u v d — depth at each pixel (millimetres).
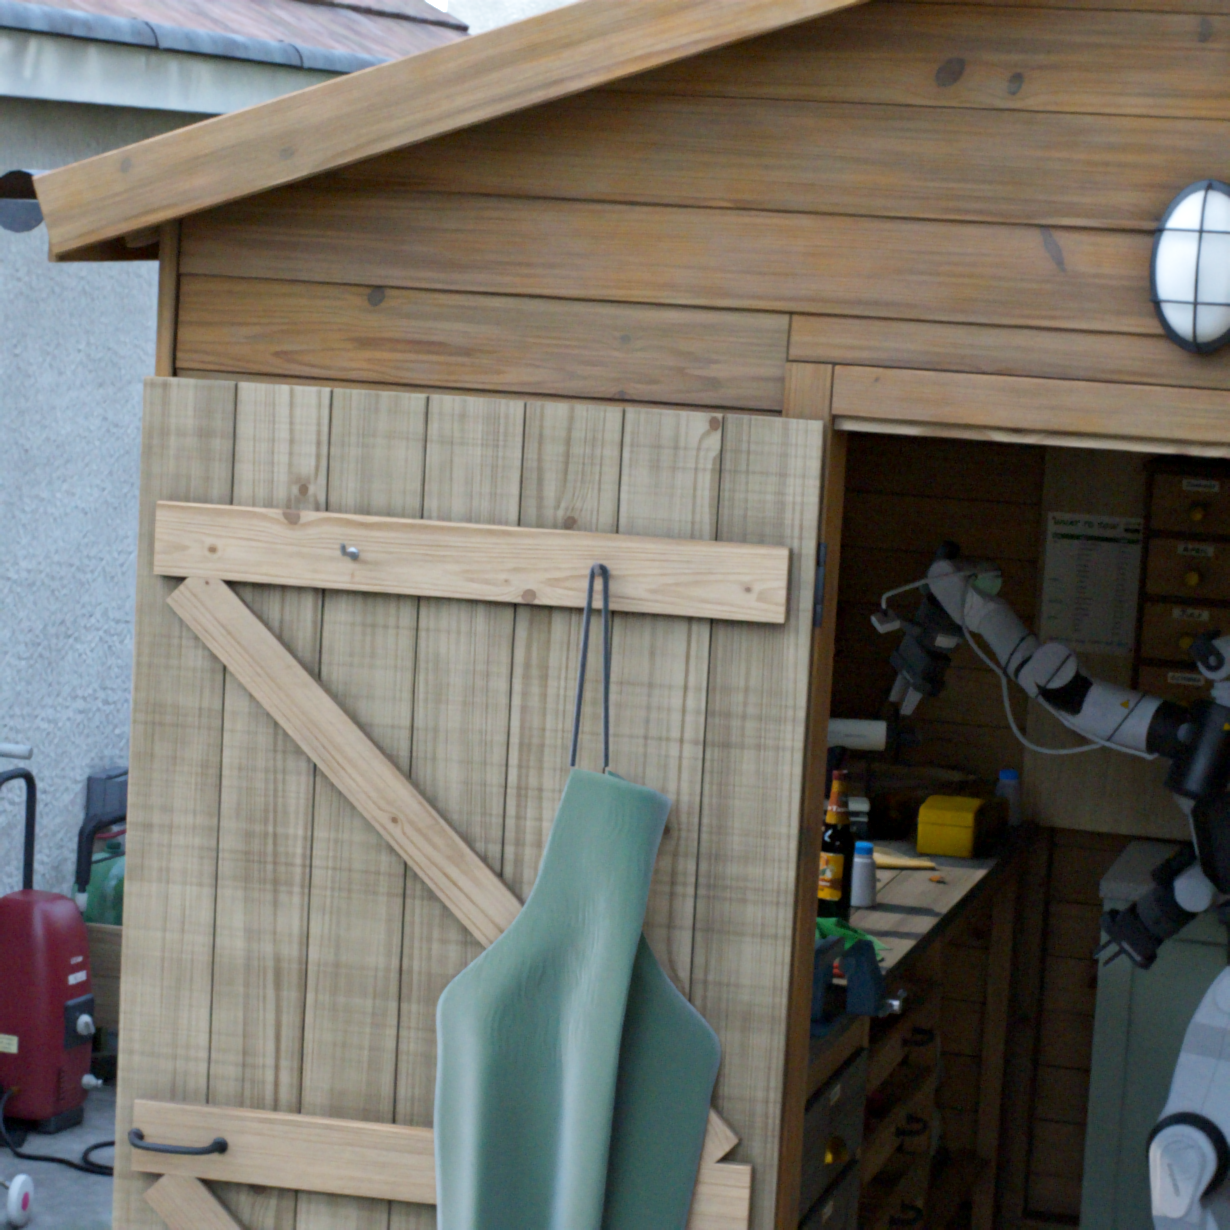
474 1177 4206
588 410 4161
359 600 4247
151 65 8057
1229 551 6820
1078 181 4030
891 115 4084
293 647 4271
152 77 8069
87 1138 7767
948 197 4075
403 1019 4298
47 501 8192
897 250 4099
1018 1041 7322
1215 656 5686
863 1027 5756
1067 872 7324
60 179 4252
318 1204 4349
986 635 5745
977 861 6759
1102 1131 6822
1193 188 3960
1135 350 4032
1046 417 4055
